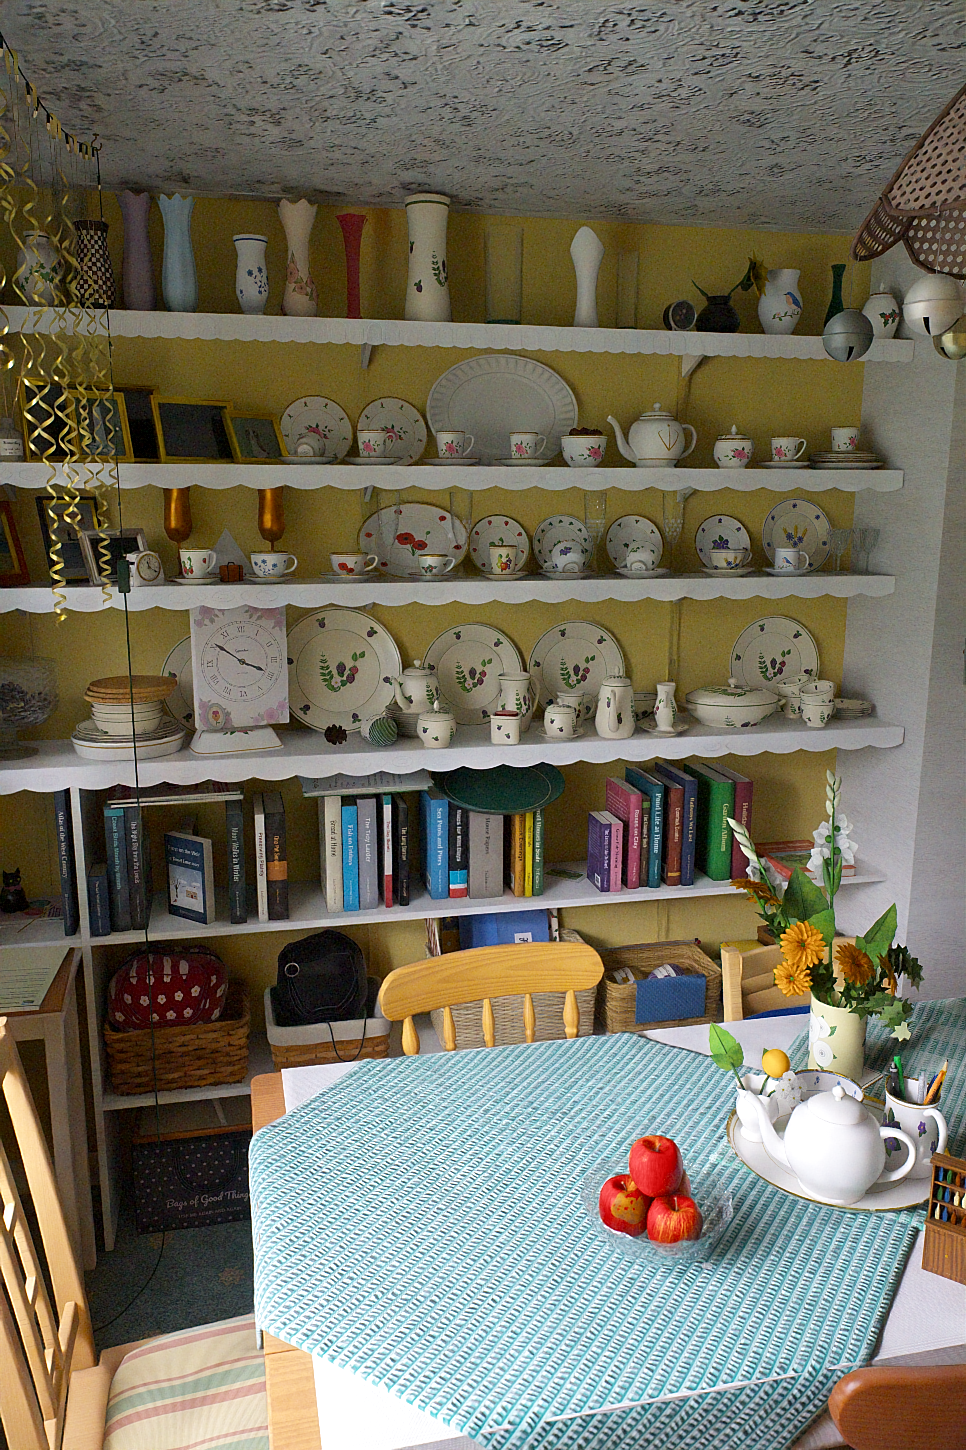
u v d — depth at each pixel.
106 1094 2.575
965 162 1.049
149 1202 2.663
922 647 2.705
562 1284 1.404
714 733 2.703
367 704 2.725
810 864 2.036
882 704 2.881
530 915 2.943
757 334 2.585
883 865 2.909
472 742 2.597
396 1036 2.855
